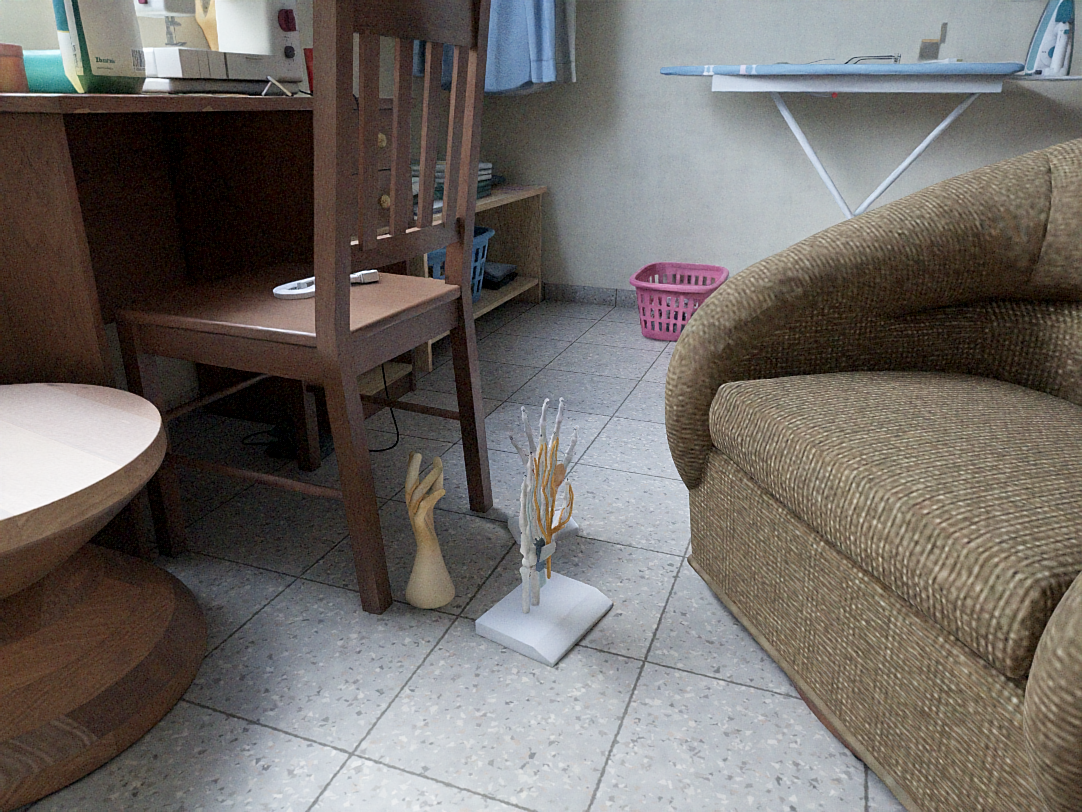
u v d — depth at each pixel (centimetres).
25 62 136.3
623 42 277.3
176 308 123.3
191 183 179.5
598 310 304.8
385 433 191.5
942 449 88.2
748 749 99.3
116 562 113.5
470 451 151.3
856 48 253.6
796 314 113.7
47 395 114.7
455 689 108.9
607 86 284.2
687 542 145.6
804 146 246.5
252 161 171.9
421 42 262.8
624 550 142.8
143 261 176.3
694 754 98.4
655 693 108.5
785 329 114.0
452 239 134.0
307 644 117.5
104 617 103.1
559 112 293.3
